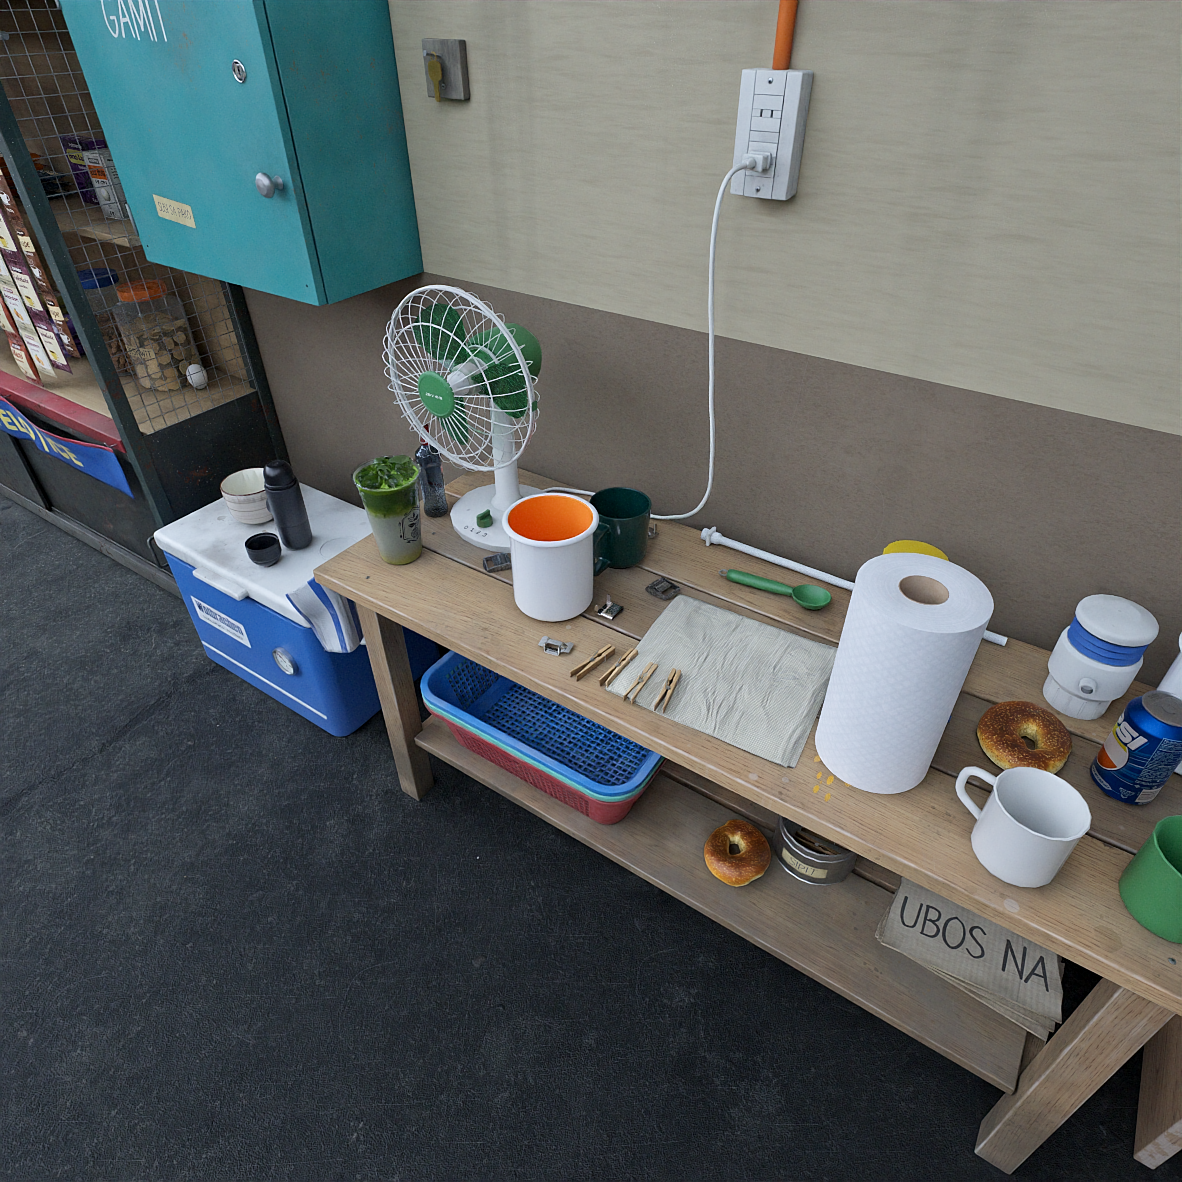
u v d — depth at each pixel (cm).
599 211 108.4
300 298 119.3
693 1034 110.4
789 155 87.7
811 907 108.4
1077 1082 81.1
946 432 97.3
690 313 108.7
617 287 113.1
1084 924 71.2
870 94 83.3
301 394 172.5
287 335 164.1
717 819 120.0
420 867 131.6
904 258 89.7
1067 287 82.3
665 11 90.5
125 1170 98.0
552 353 126.3
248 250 120.4
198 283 156.8
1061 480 92.6
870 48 81.2
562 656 100.1
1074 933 70.6
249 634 151.1
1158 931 69.6
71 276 137.0
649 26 92.3
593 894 127.6
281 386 175.3
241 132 107.8
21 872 131.2
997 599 105.0
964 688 95.2
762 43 86.6
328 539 150.4
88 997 114.9
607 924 123.5
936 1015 97.0
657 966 118.1
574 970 117.7
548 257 117.1
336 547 148.2
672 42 91.8
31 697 163.6
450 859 132.8
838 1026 111.2
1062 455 91.1
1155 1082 100.7
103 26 112.5
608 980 116.5
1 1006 113.9
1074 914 72.0
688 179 99.1
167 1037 110.4
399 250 126.8
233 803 142.1
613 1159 98.7
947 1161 98.4
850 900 109.2
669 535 122.0
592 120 102.2
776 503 116.9
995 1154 96.4
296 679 149.4
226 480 153.4
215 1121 102.2
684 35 90.6
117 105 120.1
